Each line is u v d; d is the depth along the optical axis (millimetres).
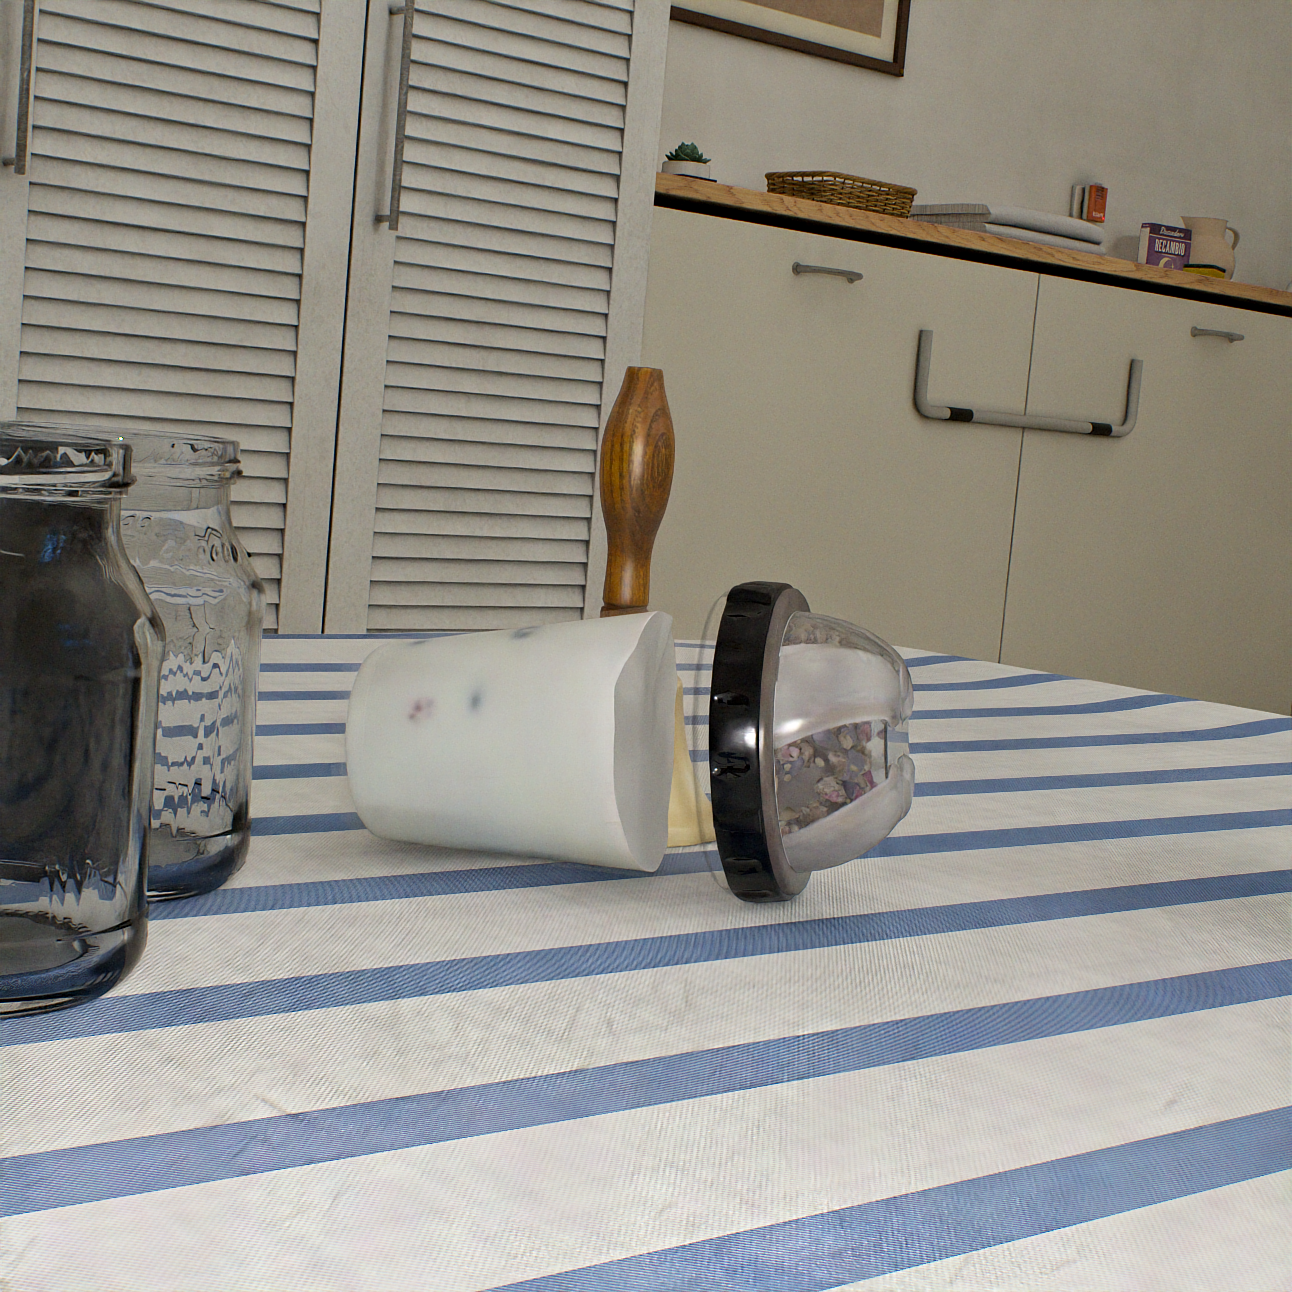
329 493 2748
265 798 742
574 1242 368
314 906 592
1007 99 4407
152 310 2564
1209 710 1227
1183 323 4178
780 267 3457
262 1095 430
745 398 3446
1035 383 3912
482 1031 488
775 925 618
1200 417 4256
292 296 2677
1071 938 635
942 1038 515
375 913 590
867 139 4159
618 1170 405
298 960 535
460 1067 460
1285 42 5011
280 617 2726
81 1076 432
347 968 531
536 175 2900
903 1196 405
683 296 3331
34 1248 346
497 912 604
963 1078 484
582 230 2964
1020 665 3993
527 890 635
